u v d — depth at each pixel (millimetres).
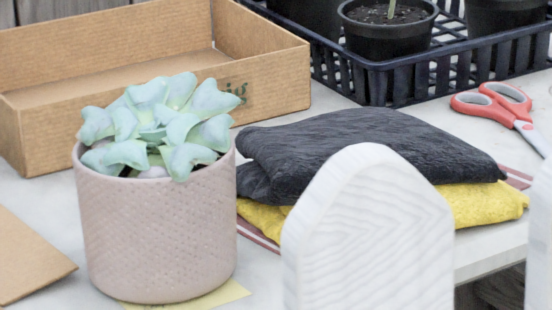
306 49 1446
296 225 537
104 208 1087
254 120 1442
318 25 1588
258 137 1263
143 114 1131
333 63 1507
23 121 1308
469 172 1223
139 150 1081
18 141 1317
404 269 555
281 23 1554
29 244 1191
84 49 1555
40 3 1631
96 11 1676
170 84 1149
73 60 1553
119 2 1689
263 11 1581
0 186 1321
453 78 1542
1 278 1152
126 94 1143
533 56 1563
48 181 1329
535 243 593
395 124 1273
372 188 535
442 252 560
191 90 1153
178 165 1066
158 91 1134
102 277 1120
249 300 1126
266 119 1454
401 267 554
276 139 1251
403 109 1473
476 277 1218
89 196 1093
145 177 1087
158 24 1593
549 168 582
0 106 1338
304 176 1176
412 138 1239
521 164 1347
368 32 1446
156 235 1087
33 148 1323
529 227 595
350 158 536
